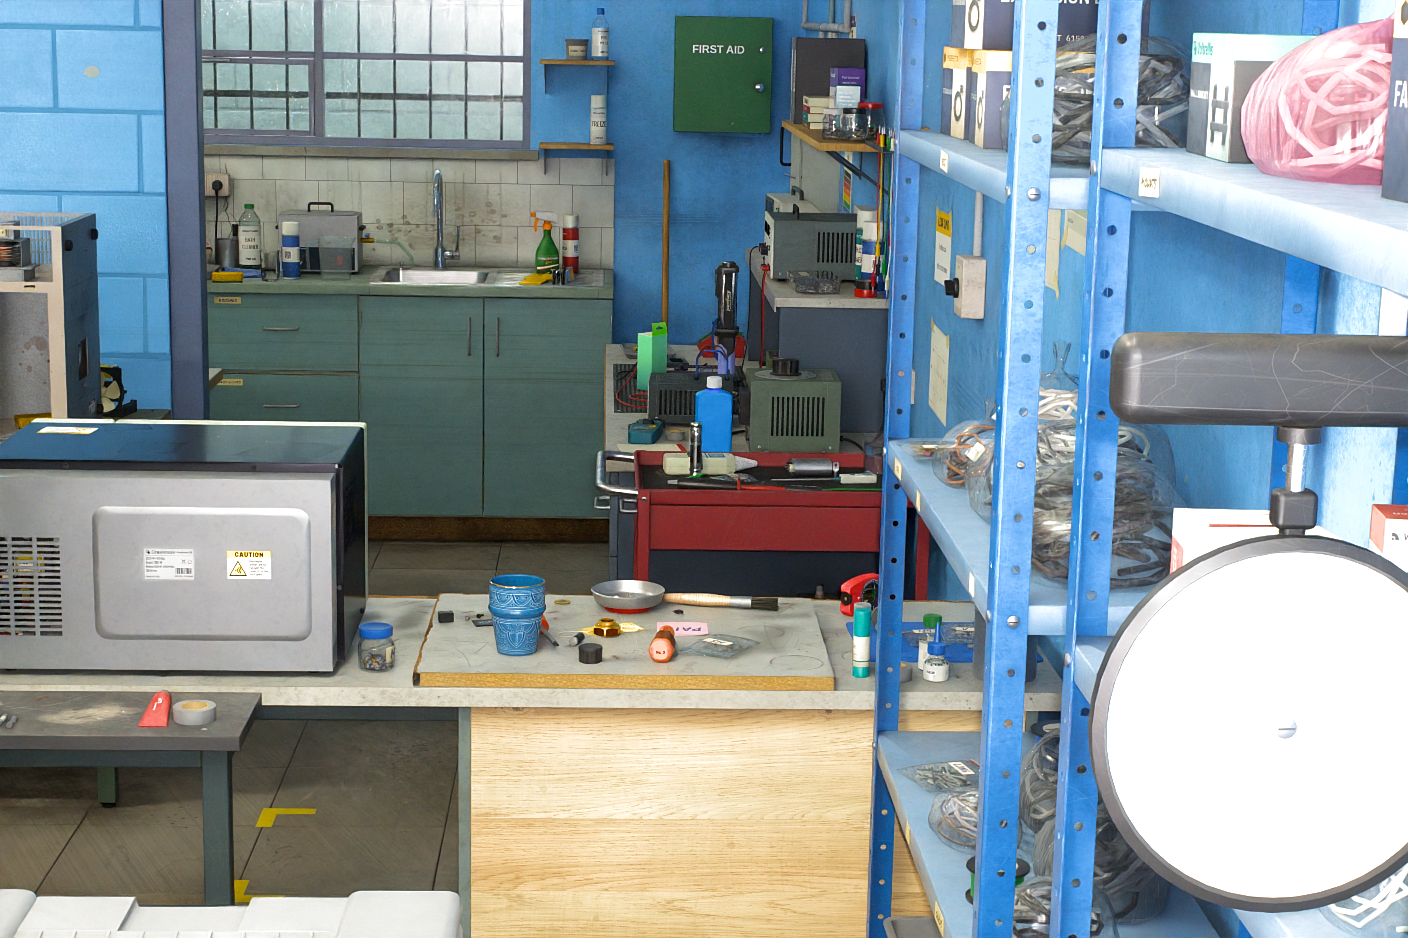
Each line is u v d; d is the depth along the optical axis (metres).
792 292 5.494
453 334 7.700
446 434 7.766
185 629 3.209
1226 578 1.163
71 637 3.207
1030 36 2.142
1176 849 1.190
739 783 3.270
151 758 3.032
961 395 4.519
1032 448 2.219
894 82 5.629
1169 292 2.867
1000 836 2.295
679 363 6.335
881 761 3.139
